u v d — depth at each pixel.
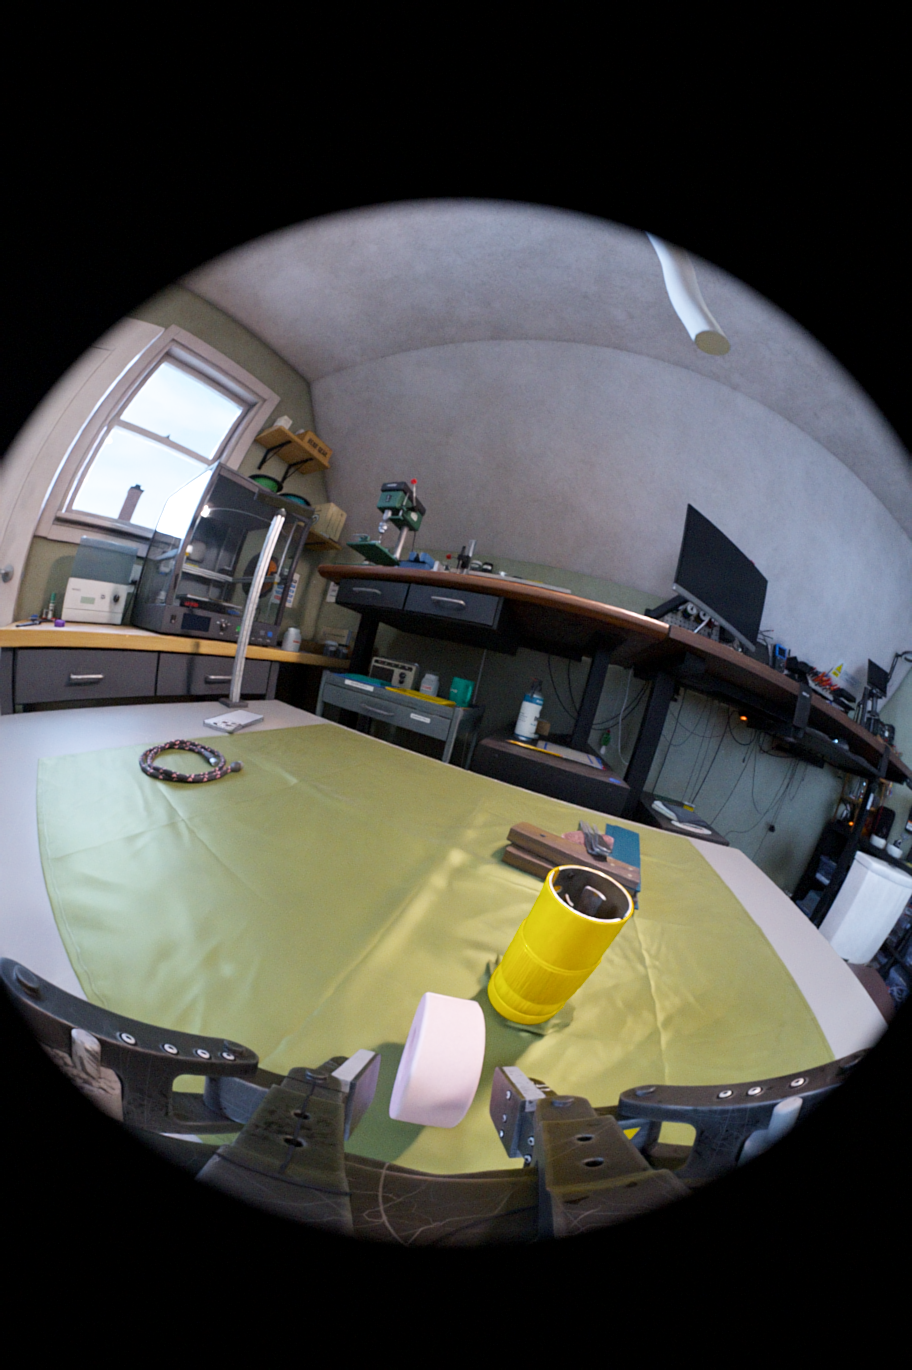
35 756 0.113
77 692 0.304
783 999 0.080
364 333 0.516
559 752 0.877
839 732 0.522
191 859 0.174
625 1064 0.085
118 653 0.399
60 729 0.187
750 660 0.574
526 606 0.820
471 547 1.254
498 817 0.452
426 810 0.417
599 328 0.346
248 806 0.284
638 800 0.958
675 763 1.305
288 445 0.916
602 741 1.339
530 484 1.113
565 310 0.304
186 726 0.418
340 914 0.193
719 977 0.143
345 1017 0.110
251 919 0.153
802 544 0.605
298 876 0.216
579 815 0.533
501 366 0.670
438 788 0.511
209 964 0.102
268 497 0.511
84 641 0.294
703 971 0.156
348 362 0.709
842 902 0.311
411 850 0.310
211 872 0.174
